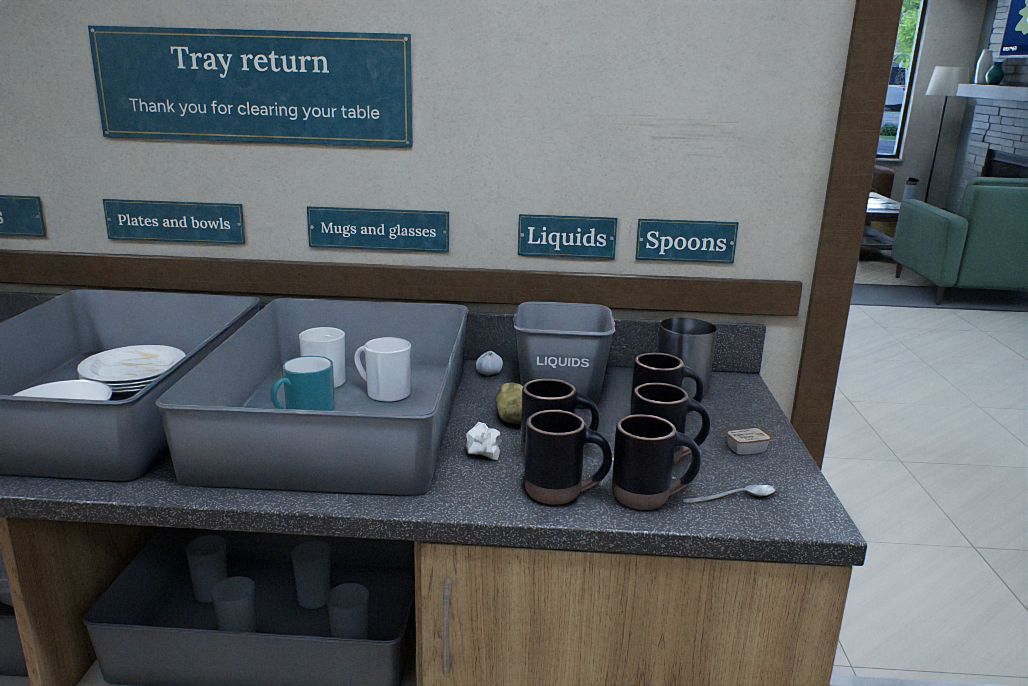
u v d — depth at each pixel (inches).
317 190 60.60
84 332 62.29
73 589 50.75
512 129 58.26
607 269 61.31
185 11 56.88
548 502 42.78
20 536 45.36
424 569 42.59
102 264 62.92
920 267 216.85
